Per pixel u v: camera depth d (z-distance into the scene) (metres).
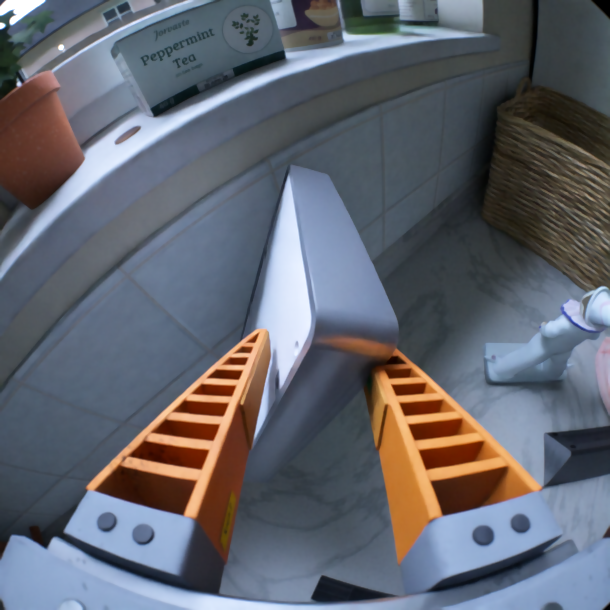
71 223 0.136
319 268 0.101
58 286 0.171
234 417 0.074
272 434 0.136
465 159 0.445
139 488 0.056
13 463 0.197
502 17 0.244
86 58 0.163
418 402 0.076
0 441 0.175
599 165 0.223
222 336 0.325
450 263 0.480
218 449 0.060
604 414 0.269
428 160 0.370
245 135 0.201
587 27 0.178
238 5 0.144
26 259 0.125
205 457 0.062
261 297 0.213
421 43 0.198
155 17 0.174
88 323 0.199
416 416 0.070
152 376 0.286
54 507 0.286
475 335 0.402
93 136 0.241
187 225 0.213
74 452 0.263
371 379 0.096
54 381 0.200
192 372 0.328
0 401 0.162
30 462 0.217
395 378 0.096
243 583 0.281
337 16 0.193
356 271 0.107
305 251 0.107
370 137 0.273
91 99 0.198
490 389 0.354
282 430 0.132
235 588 0.278
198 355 0.317
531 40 0.333
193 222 0.214
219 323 0.308
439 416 0.068
